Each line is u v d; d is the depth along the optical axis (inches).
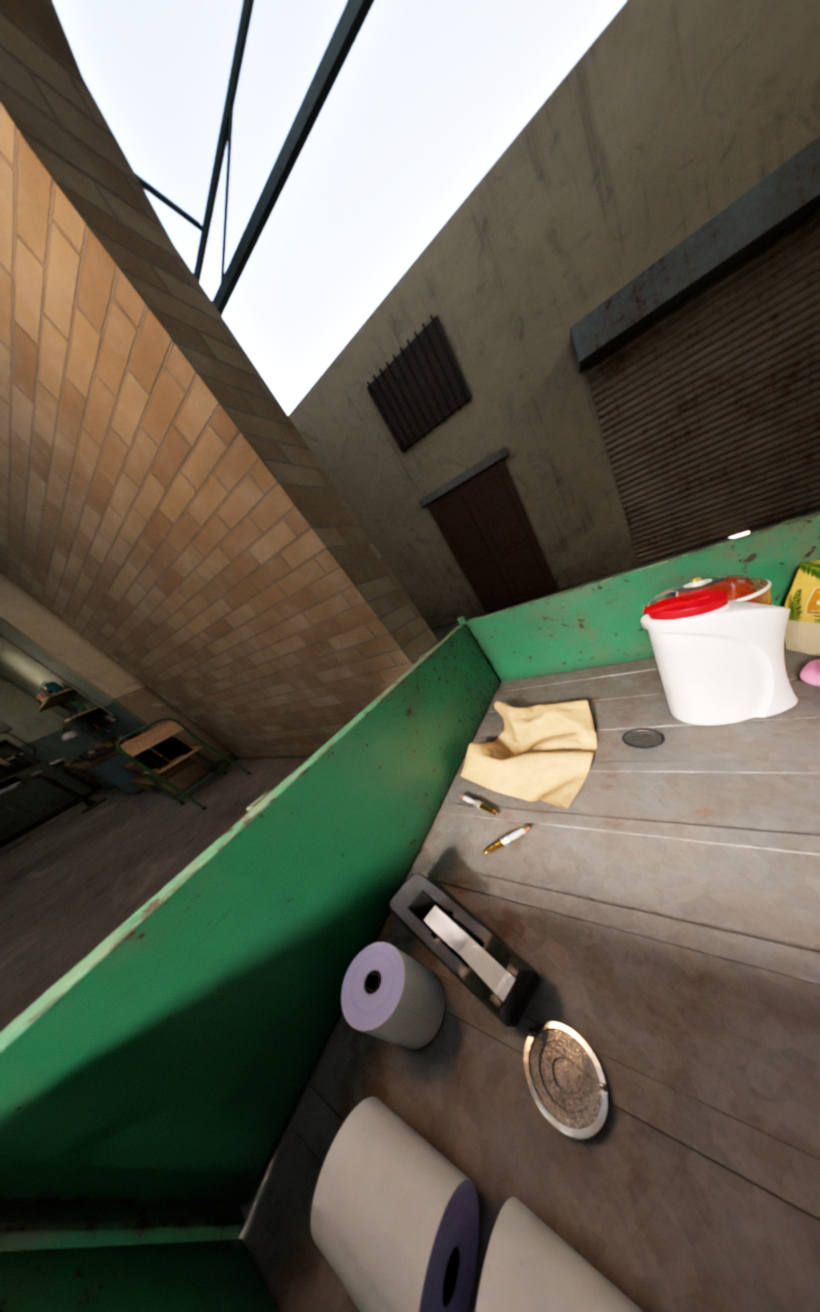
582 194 91.29
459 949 11.28
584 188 90.57
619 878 12.72
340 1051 11.16
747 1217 6.24
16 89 24.29
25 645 104.08
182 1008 8.78
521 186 93.99
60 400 39.32
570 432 126.09
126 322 30.49
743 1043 8.07
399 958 10.74
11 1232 6.04
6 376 39.88
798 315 91.52
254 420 35.67
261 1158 9.24
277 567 44.79
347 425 153.67
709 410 109.21
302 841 12.77
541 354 114.96
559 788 17.94
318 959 12.03
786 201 77.32
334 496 43.71
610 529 142.81
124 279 28.17
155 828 84.78
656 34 74.45
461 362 124.10
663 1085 7.92
